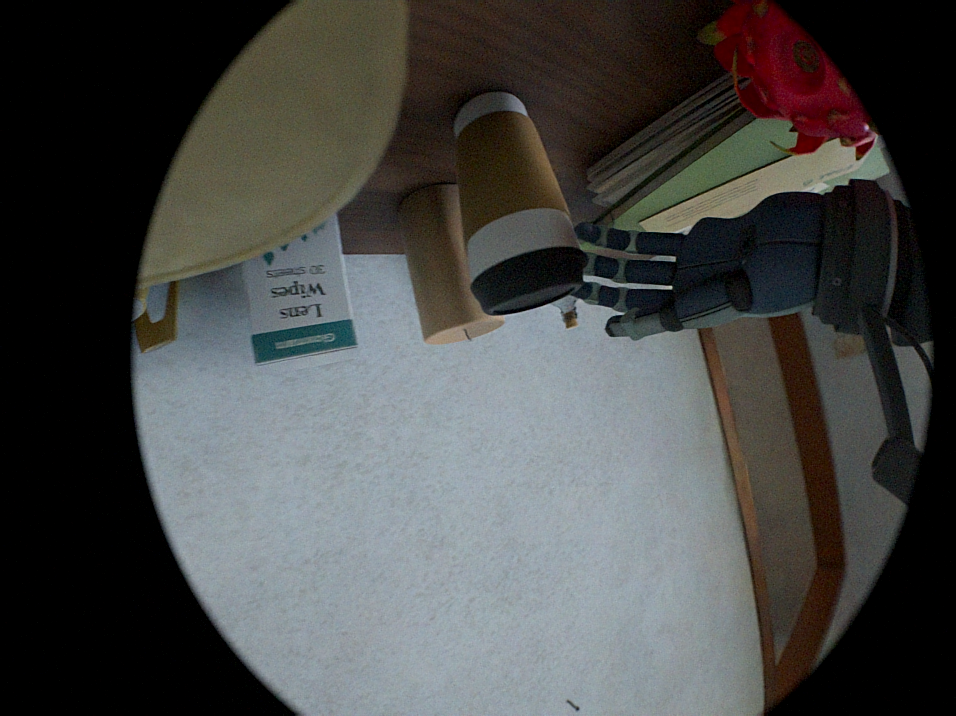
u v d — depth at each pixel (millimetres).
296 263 208
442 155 226
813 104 119
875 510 1405
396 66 75
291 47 61
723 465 724
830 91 108
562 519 431
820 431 1416
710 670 570
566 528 432
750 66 146
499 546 372
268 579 241
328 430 294
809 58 112
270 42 57
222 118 69
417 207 253
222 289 260
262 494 253
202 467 230
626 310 241
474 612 339
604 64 185
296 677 233
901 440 103
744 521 730
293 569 254
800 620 1190
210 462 234
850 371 1465
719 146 217
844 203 127
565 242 173
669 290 222
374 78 77
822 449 1415
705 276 196
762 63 127
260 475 255
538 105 205
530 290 167
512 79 180
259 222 113
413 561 314
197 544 215
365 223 275
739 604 672
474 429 382
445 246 249
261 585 237
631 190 279
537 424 437
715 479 691
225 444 243
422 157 222
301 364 216
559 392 471
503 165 171
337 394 304
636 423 561
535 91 193
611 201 291
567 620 405
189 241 105
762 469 1831
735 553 694
